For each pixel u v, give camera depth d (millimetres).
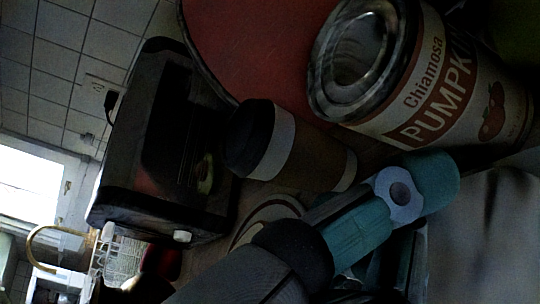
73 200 1394
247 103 310
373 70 172
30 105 948
